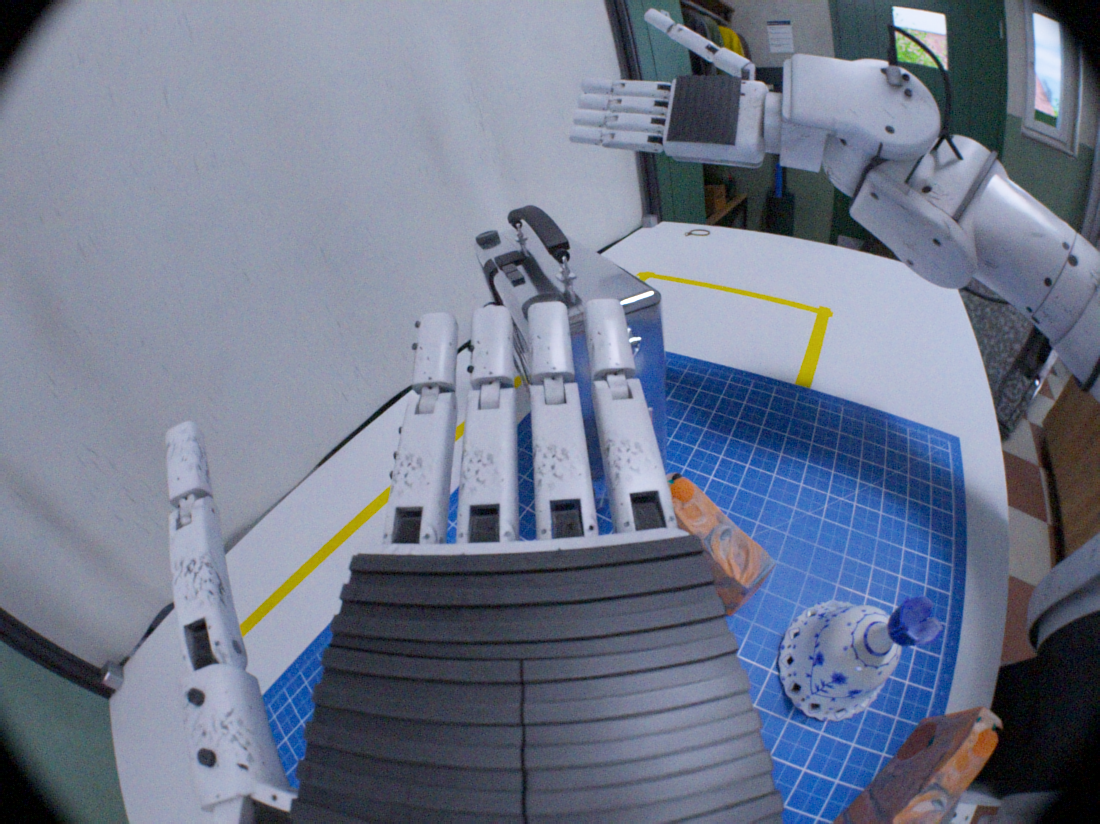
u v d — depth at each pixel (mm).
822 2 931
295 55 231
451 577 65
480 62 394
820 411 311
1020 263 101
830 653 138
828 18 986
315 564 316
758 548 186
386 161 372
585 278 218
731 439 318
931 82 834
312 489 401
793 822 97
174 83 156
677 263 621
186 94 173
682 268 601
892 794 71
